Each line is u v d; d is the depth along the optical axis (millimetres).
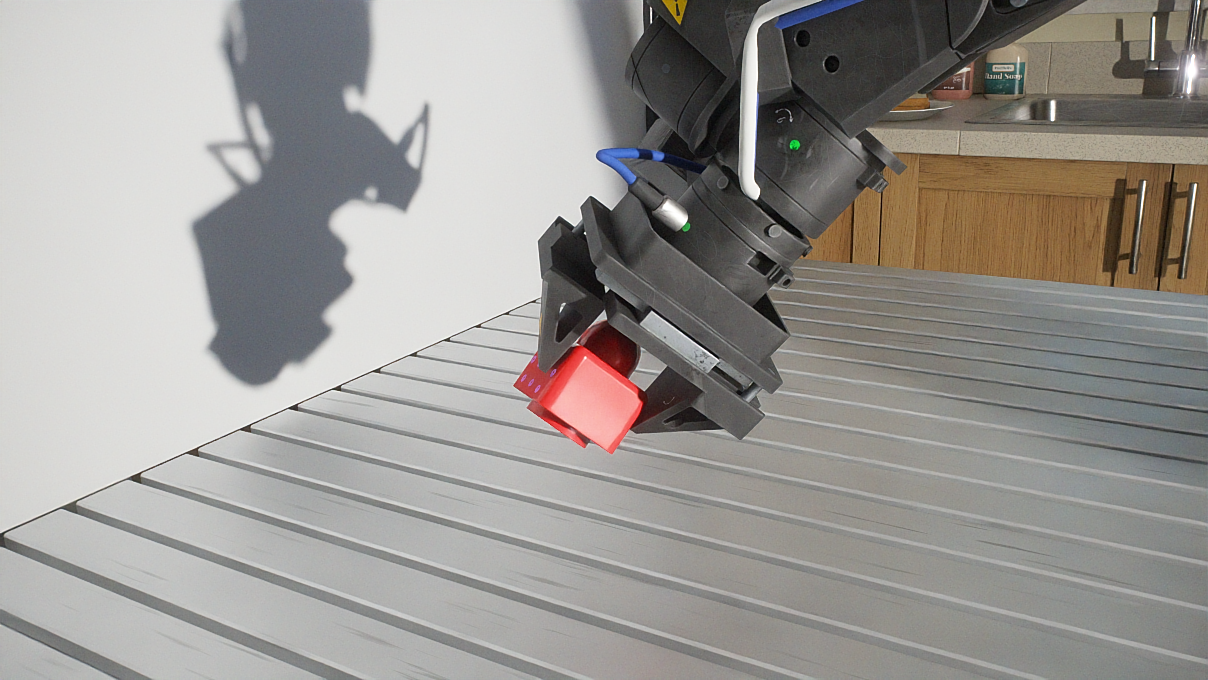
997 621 484
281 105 750
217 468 689
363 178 829
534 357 507
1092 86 2026
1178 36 1941
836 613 496
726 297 441
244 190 731
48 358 623
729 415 464
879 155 416
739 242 434
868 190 1725
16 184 594
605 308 450
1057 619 484
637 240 430
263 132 739
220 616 516
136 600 551
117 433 669
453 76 907
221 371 734
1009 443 674
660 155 464
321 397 810
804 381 800
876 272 1107
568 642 482
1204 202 1458
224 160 713
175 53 671
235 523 612
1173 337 863
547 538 579
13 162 591
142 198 664
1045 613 489
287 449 715
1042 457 652
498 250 994
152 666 478
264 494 648
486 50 941
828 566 537
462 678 460
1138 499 593
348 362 840
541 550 576
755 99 402
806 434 702
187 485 665
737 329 449
